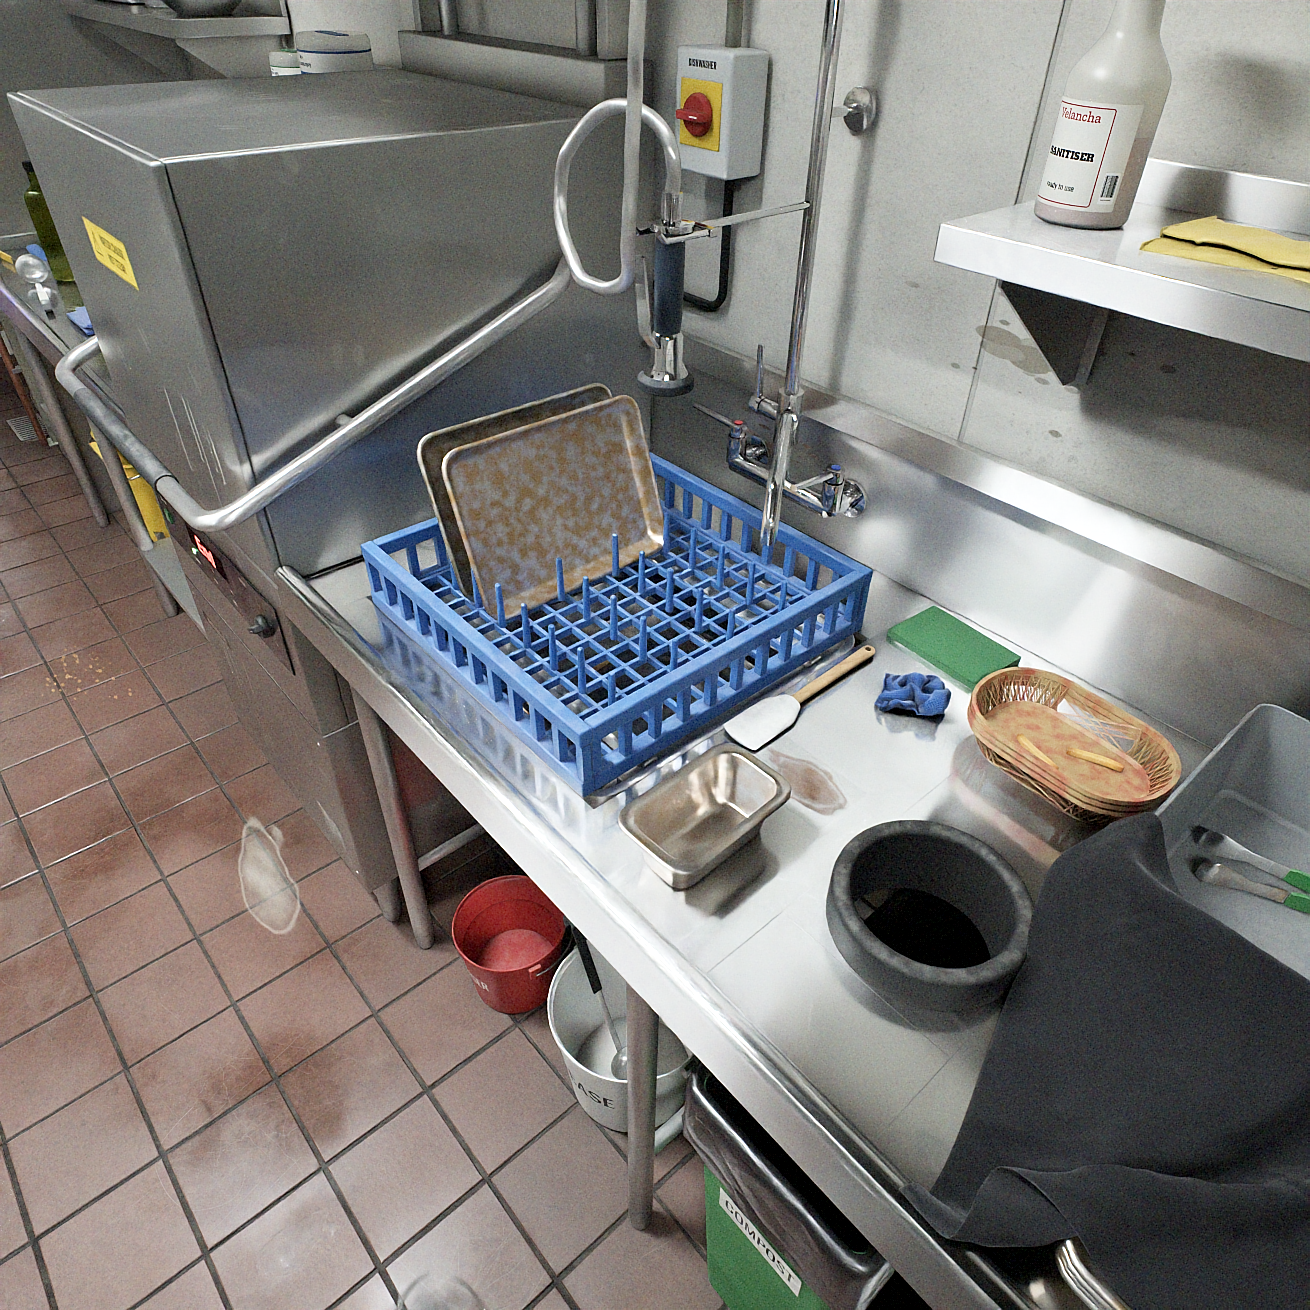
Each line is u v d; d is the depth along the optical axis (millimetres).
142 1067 1672
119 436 1361
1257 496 976
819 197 1145
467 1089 1654
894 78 1092
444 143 1176
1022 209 893
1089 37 921
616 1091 1461
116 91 1381
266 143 1076
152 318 1237
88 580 2906
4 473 3455
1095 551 1115
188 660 2601
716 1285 1391
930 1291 672
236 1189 1514
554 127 1267
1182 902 765
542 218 1322
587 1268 1435
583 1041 1723
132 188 1063
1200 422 989
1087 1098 748
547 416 1317
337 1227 1473
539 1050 1718
